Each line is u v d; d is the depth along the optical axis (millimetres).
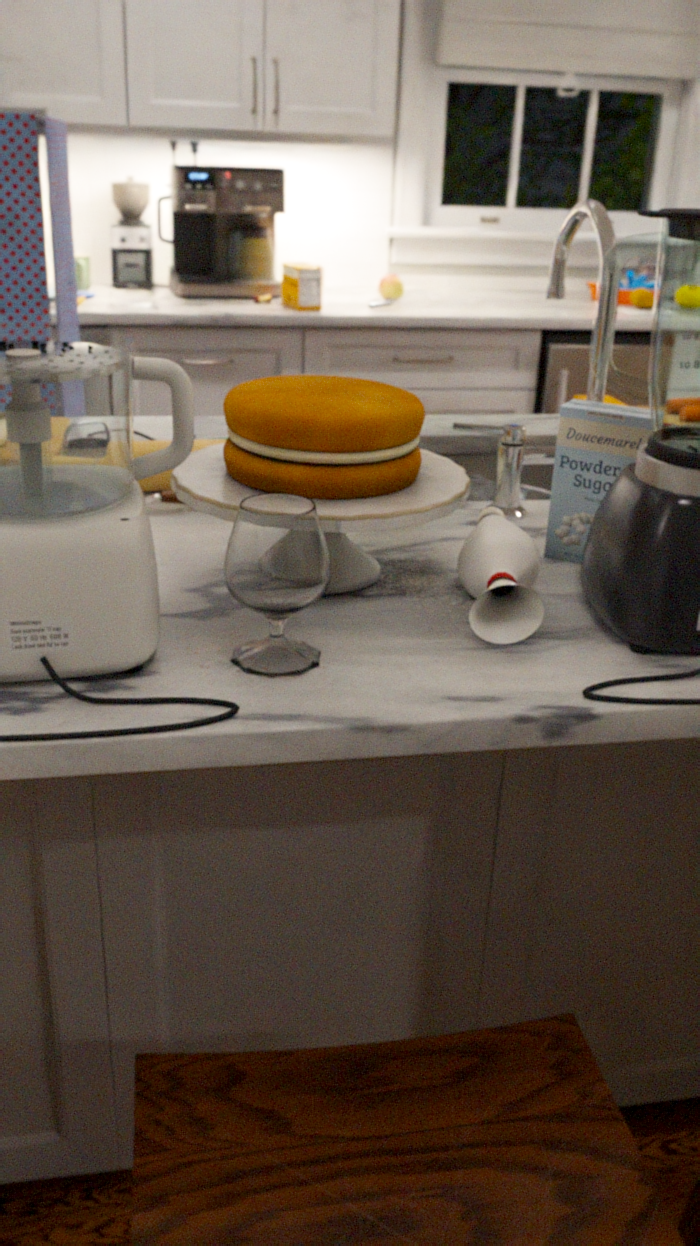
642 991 1592
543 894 1486
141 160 3320
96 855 1328
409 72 3346
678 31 3387
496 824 1416
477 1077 886
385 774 1364
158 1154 798
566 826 1447
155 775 1303
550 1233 757
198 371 3006
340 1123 842
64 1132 1492
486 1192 789
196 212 3105
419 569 1177
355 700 892
